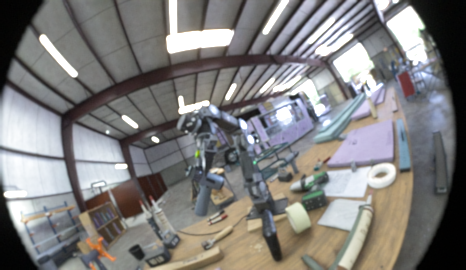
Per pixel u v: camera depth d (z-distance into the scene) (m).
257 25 4.732
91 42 2.106
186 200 5.092
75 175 3.268
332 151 0.800
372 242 0.123
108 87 4.431
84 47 2.031
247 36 5.392
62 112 3.386
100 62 3.016
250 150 0.614
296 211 0.352
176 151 19.165
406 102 1.279
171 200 6.271
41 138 1.793
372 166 0.348
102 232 2.295
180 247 0.541
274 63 7.169
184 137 20.012
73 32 1.222
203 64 5.936
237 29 4.768
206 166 0.362
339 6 2.929
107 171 7.111
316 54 8.564
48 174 1.885
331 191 0.443
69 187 3.009
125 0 1.619
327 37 6.127
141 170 14.038
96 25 1.709
